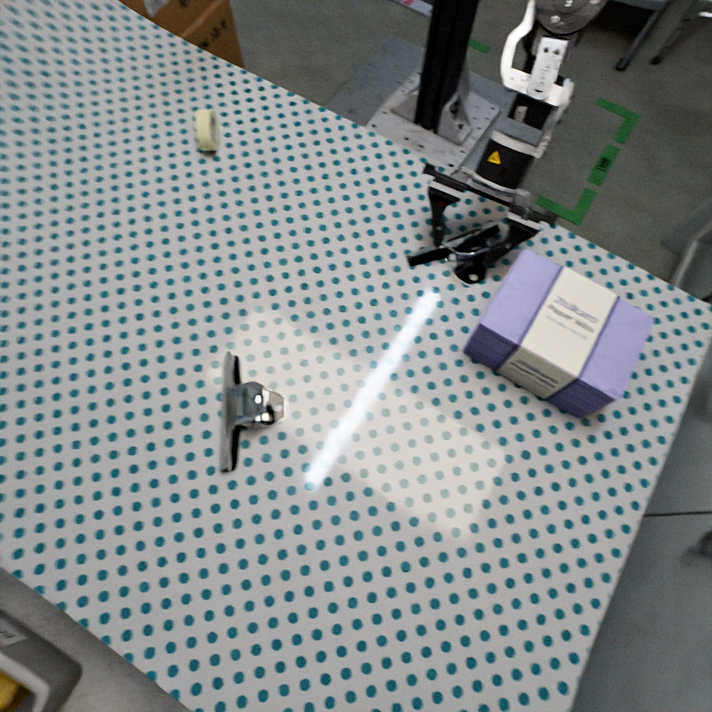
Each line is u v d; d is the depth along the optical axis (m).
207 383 0.586
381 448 0.565
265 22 1.814
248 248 0.654
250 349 0.603
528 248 0.667
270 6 1.845
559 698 0.484
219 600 0.505
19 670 0.613
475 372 0.602
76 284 0.628
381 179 0.700
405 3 1.869
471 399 0.589
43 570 0.510
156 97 0.743
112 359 0.594
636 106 1.720
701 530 0.601
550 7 0.466
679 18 1.853
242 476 0.550
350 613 0.505
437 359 0.606
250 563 0.519
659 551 0.652
